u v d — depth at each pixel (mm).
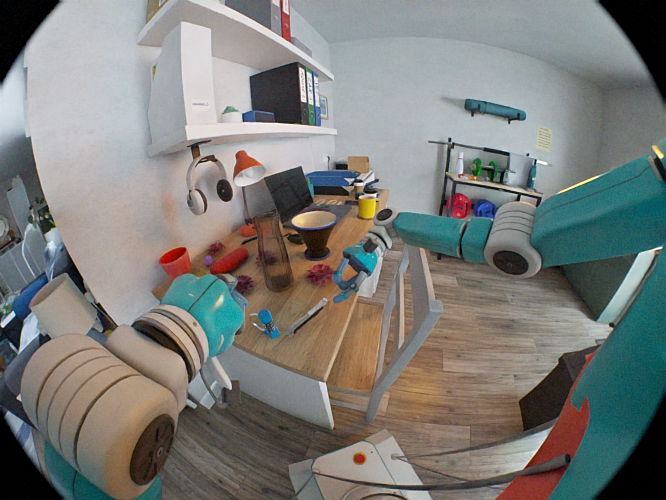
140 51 267
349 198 1248
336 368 592
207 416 707
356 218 944
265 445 621
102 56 169
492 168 1341
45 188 168
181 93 322
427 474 449
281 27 515
